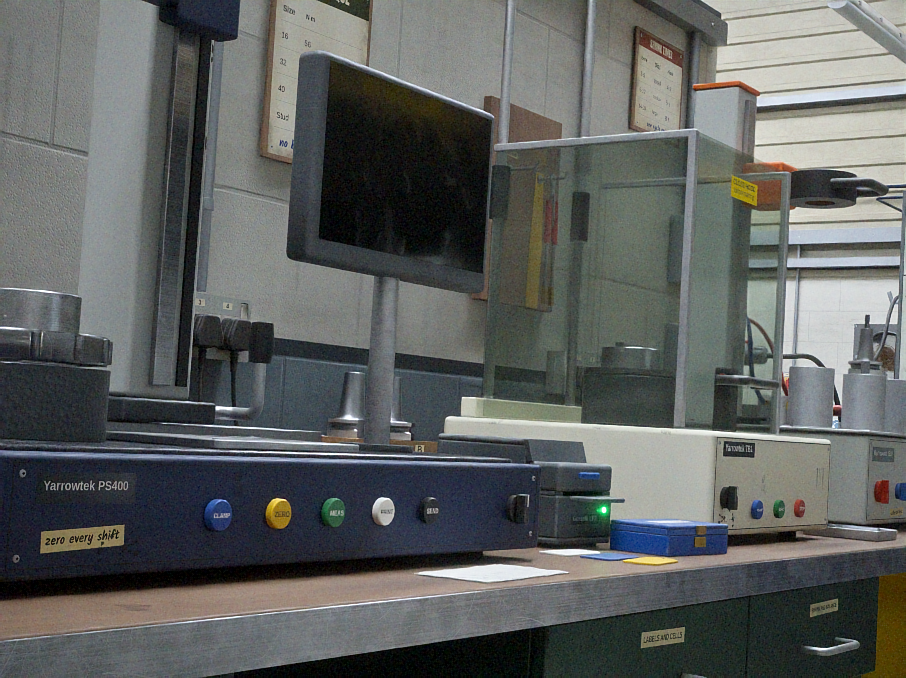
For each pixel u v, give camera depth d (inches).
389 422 59.68
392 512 51.01
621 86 115.31
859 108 404.19
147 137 57.58
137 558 41.66
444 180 61.75
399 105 59.09
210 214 76.80
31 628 33.56
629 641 57.14
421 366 93.94
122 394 57.03
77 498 39.82
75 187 70.53
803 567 70.50
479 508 56.00
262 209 81.42
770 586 67.21
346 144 56.36
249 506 45.45
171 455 43.54
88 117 71.12
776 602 69.21
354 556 49.78
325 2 84.85
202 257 76.47
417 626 44.68
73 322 46.26
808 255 410.21
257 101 80.95
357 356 88.53
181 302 59.17
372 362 59.59
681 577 59.60
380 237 58.20
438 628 45.59
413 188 59.96
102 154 58.88
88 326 58.50
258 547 45.82
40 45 68.68
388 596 43.89
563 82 107.99
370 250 57.72
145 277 57.57
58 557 39.33
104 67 59.27
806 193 99.85
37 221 68.70
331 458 50.80
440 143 61.47
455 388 97.11
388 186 58.58
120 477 41.07
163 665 36.00
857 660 78.52
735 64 427.75
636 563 60.34
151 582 43.79
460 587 47.53
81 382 45.02
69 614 36.14
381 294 59.65
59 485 39.30
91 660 34.12
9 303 44.95
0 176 66.93
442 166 61.61
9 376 43.76
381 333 59.52
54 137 69.44
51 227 69.38
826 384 99.71
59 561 39.36
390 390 59.65
